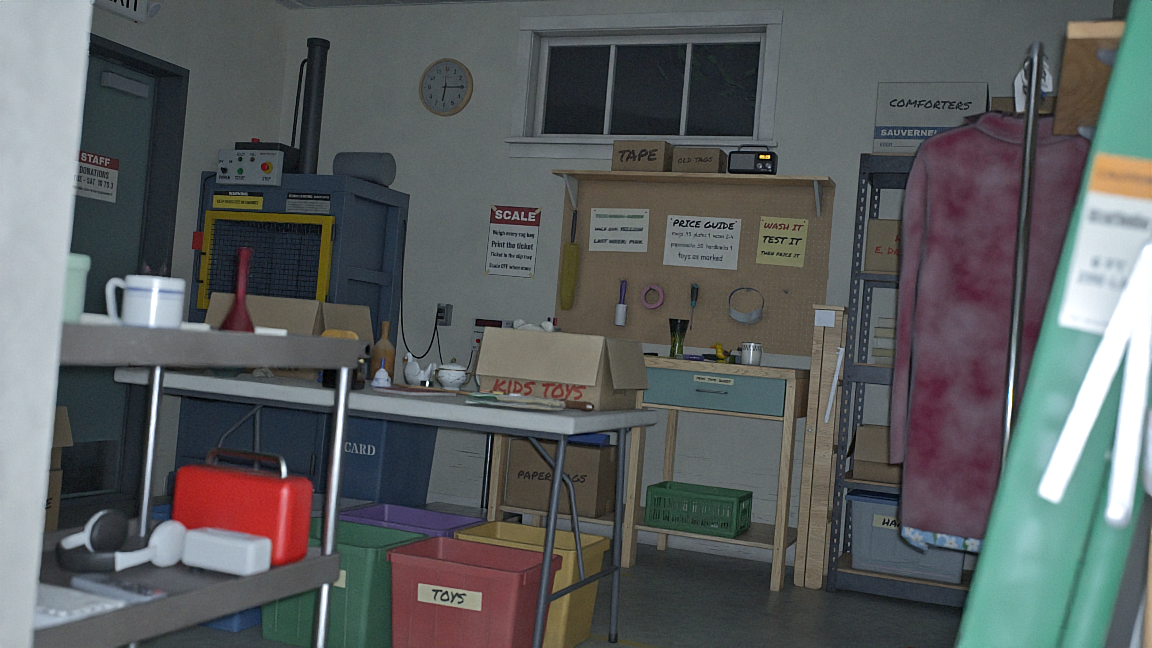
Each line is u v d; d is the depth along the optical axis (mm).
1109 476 1044
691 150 5279
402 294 5975
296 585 1845
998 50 5016
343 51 6263
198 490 1943
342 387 1964
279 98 6370
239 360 1669
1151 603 1011
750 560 5281
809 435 4782
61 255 1269
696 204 5442
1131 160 1056
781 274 5276
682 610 4143
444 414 3083
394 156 6110
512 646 3040
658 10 5605
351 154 5894
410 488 5663
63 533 1955
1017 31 4992
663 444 5482
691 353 5454
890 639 3969
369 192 5668
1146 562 1562
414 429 5626
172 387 3428
